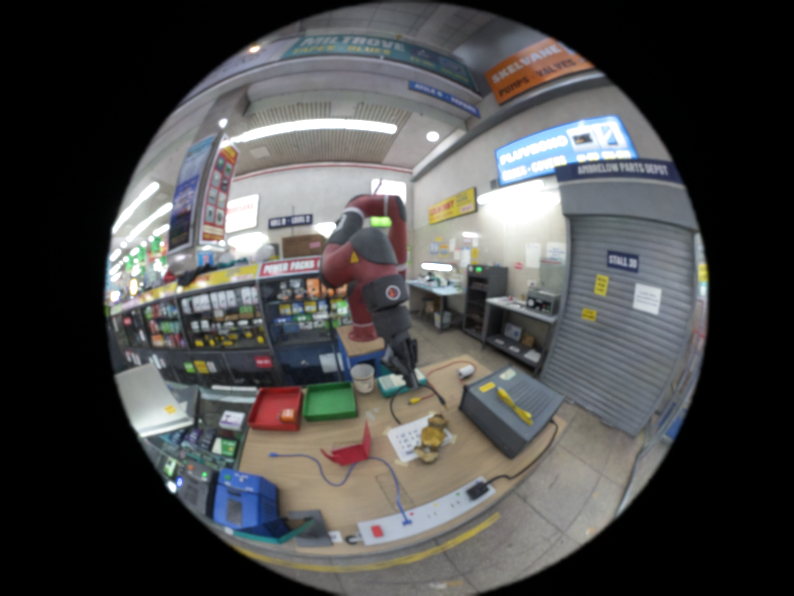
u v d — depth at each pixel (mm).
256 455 196
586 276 1036
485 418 338
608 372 742
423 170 4150
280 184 3605
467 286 2860
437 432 325
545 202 1610
